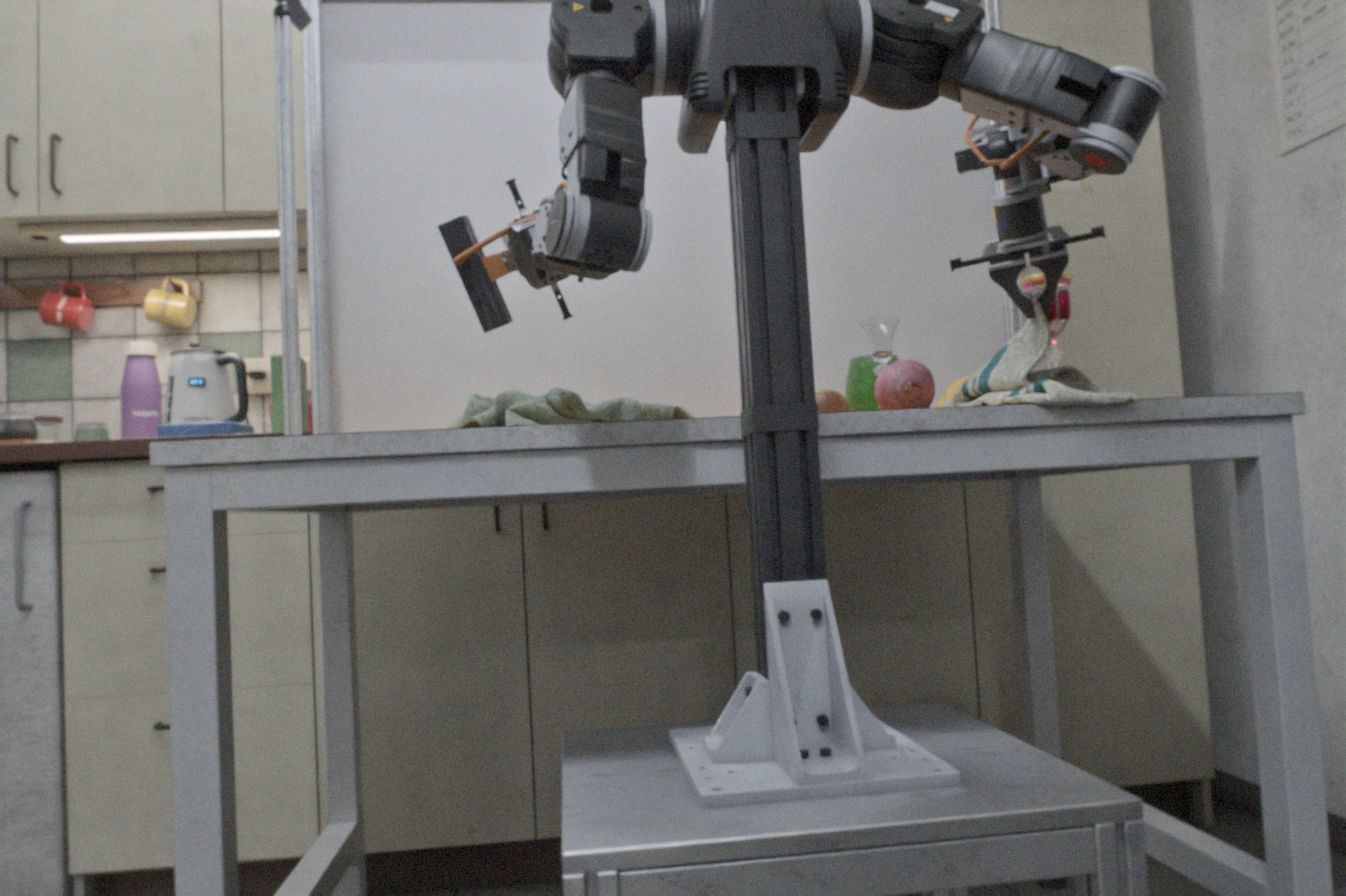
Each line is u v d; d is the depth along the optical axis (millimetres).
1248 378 2028
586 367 1774
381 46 1774
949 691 1956
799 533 910
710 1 905
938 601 1966
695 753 930
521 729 1865
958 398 1244
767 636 896
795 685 892
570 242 834
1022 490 1784
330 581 1646
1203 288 2157
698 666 1908
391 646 1851
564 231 828
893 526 1966
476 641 1867
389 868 1888
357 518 1860
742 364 956
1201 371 2178
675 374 1790
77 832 1771
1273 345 1951
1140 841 748
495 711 1862
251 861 1816
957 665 1961
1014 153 1103
